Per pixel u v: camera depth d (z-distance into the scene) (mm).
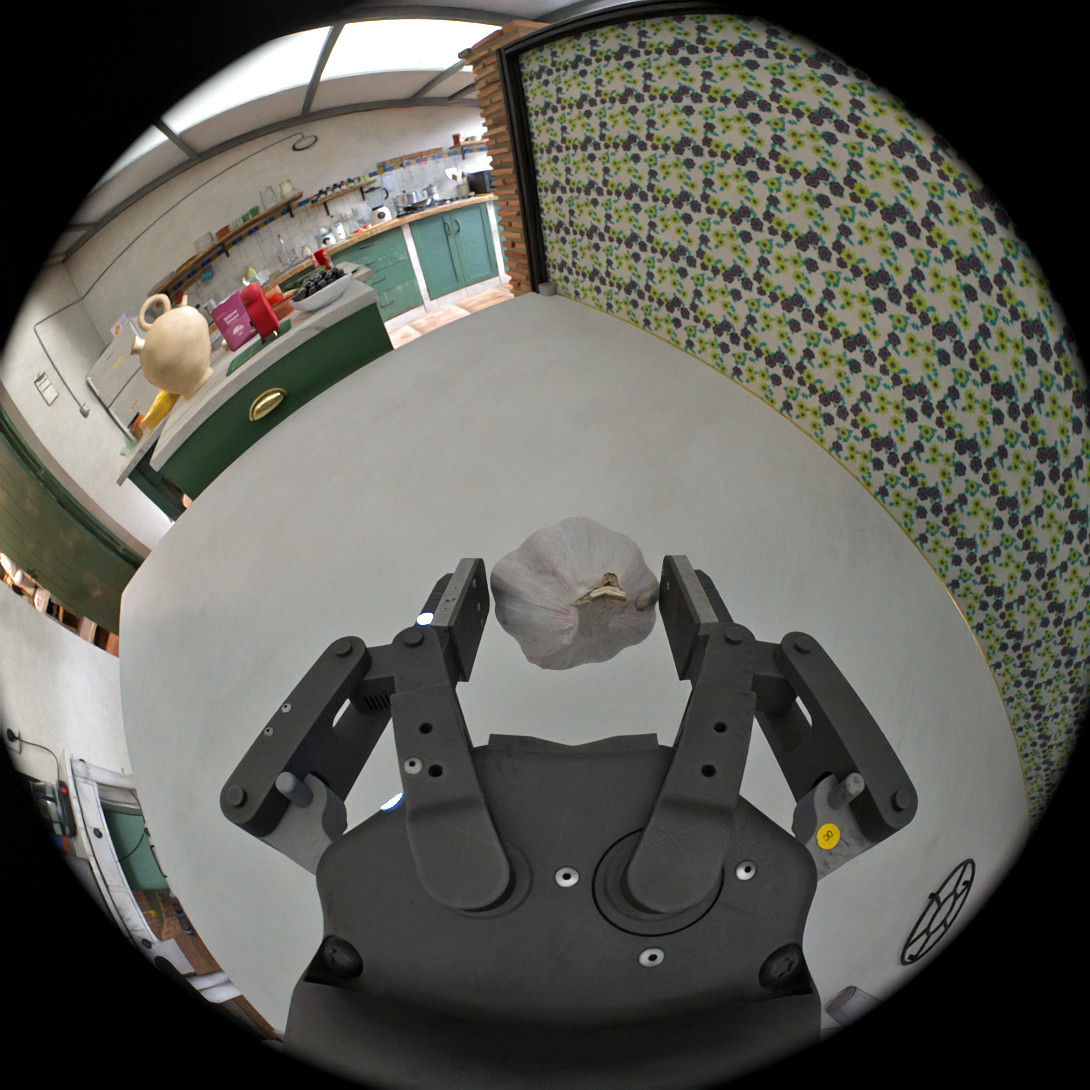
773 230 235
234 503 451
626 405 445
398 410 492
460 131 1415
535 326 583
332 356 588
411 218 1646
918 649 233
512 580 115
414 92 785
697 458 391
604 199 382
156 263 712
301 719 57
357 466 441
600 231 448
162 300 296
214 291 1348
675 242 364
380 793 243
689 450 398
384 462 437
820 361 313
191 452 473
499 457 417
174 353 371
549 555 112
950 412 171
